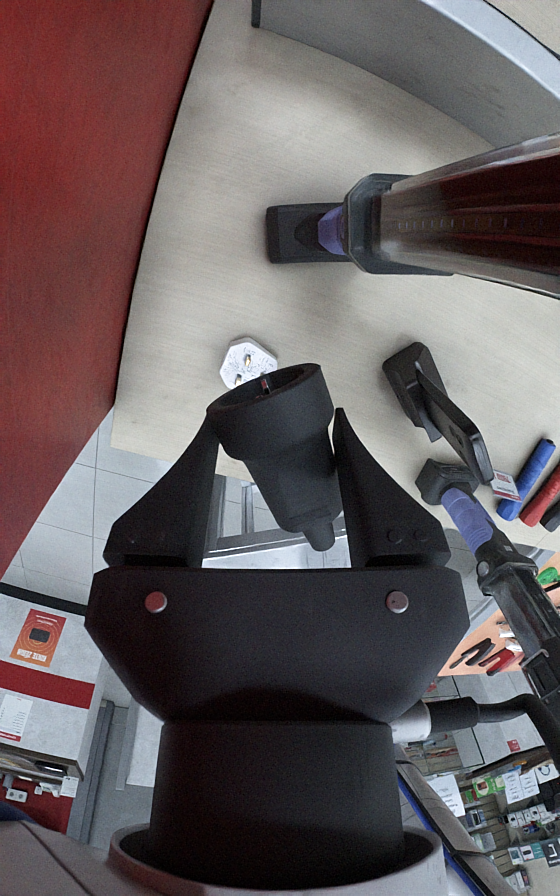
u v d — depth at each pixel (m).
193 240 0.288
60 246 0.154
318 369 0.141
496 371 0.371
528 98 0.157
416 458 0.435
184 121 0.229
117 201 0.200
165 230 0.281
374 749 0.059
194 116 0.227
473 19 0.121
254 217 0.280
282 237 0.270
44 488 0.229
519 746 2.152
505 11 0.169
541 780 2.170
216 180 0.260
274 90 0.218
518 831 2.602
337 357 0.358
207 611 0.084
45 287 0.155
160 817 0.053
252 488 1.409
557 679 0.200
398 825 0.052
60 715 1.470
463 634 0.081
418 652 0.075
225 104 0.223
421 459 0.436
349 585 0.088
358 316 0.335
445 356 0.360
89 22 0.087
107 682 2.760
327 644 0.077
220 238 0.289
